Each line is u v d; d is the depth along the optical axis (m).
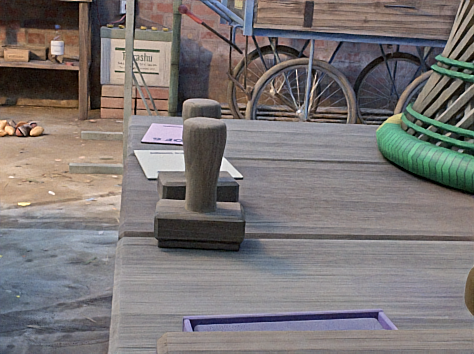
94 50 4.836
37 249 2.315
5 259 2.217
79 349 1.708
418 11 3.341
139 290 0.280
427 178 0.486
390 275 0.314
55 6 4.714
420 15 3.348
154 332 0.247
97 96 4.923
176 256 0.318
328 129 0.651
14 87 4.822
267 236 0.357
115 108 4.618
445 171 0.461
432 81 0.536
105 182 3.145
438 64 0.543
